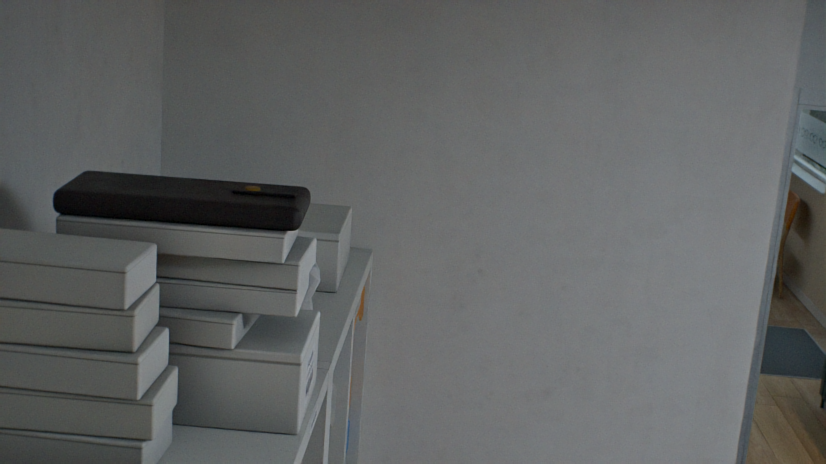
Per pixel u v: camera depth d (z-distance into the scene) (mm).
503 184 1435
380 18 1394
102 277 775
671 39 1381
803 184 9505
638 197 1430
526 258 1457
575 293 1465
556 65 1396
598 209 1437
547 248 1452
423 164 1435
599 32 1384
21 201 1004
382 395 1512
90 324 784
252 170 1448
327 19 1398
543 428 1511
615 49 1388
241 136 1438
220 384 891
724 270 1447
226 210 866
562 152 1422
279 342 906
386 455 1533
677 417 1498
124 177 923
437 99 1414
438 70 1405
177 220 869
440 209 1447
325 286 1265
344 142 1433
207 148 1444
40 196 1049
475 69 1403
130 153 1318
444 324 1484
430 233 1456
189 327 880
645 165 1420
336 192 1449
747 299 1454
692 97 1397
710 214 1431
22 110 989
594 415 1503
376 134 1429
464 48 1397
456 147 1427
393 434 1525
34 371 789
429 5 1387
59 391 791
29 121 1007
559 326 1476
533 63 1397
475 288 1470
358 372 1482
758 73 1386
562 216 1441
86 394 790
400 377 1505
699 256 1444
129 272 778
